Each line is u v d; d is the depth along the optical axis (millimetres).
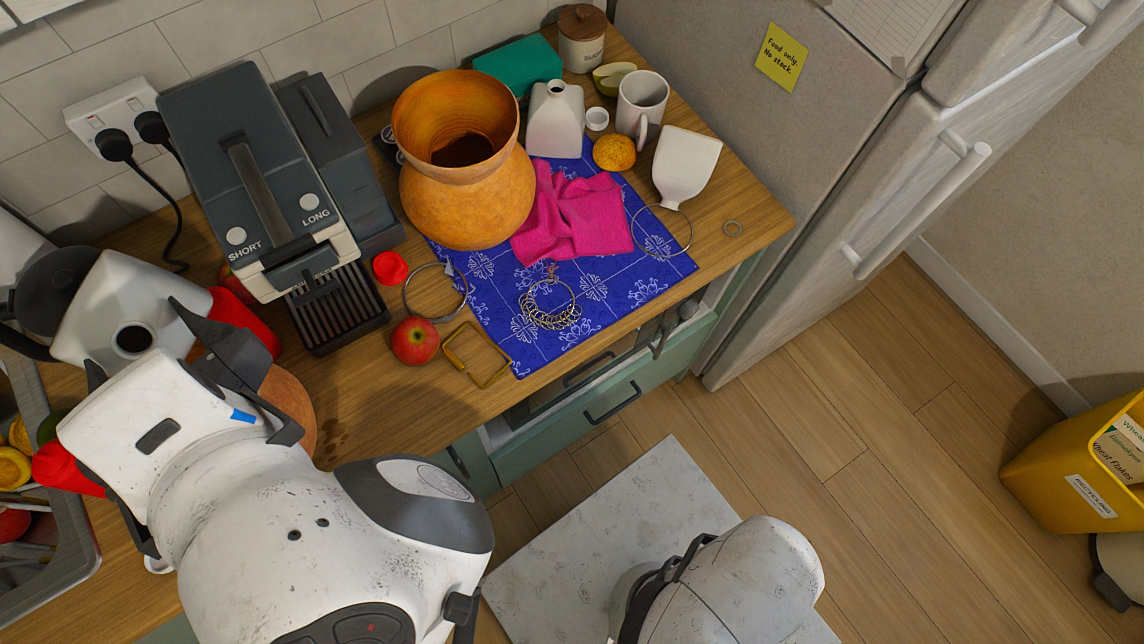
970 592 1639
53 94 796
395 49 1049
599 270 994
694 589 599
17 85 763
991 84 777
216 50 874
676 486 999
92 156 892
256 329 854
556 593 934
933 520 1712
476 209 867
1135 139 1339
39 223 927
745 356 1542
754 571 593
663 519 979
